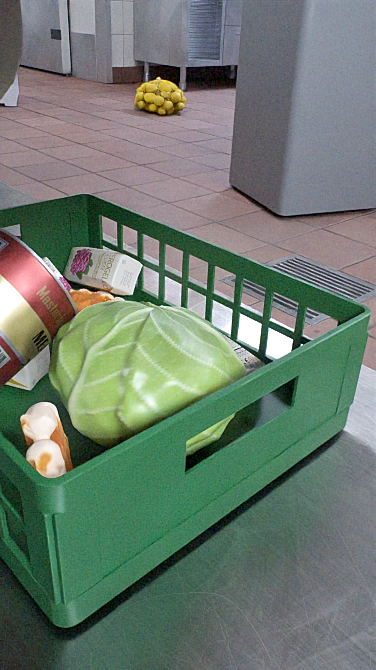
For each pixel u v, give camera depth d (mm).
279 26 1479
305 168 1571
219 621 350
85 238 721
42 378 543
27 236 664
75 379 395
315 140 1540
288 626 349
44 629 341
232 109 3321
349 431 513
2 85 330
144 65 4108
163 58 3873
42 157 2154
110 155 2220
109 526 324
